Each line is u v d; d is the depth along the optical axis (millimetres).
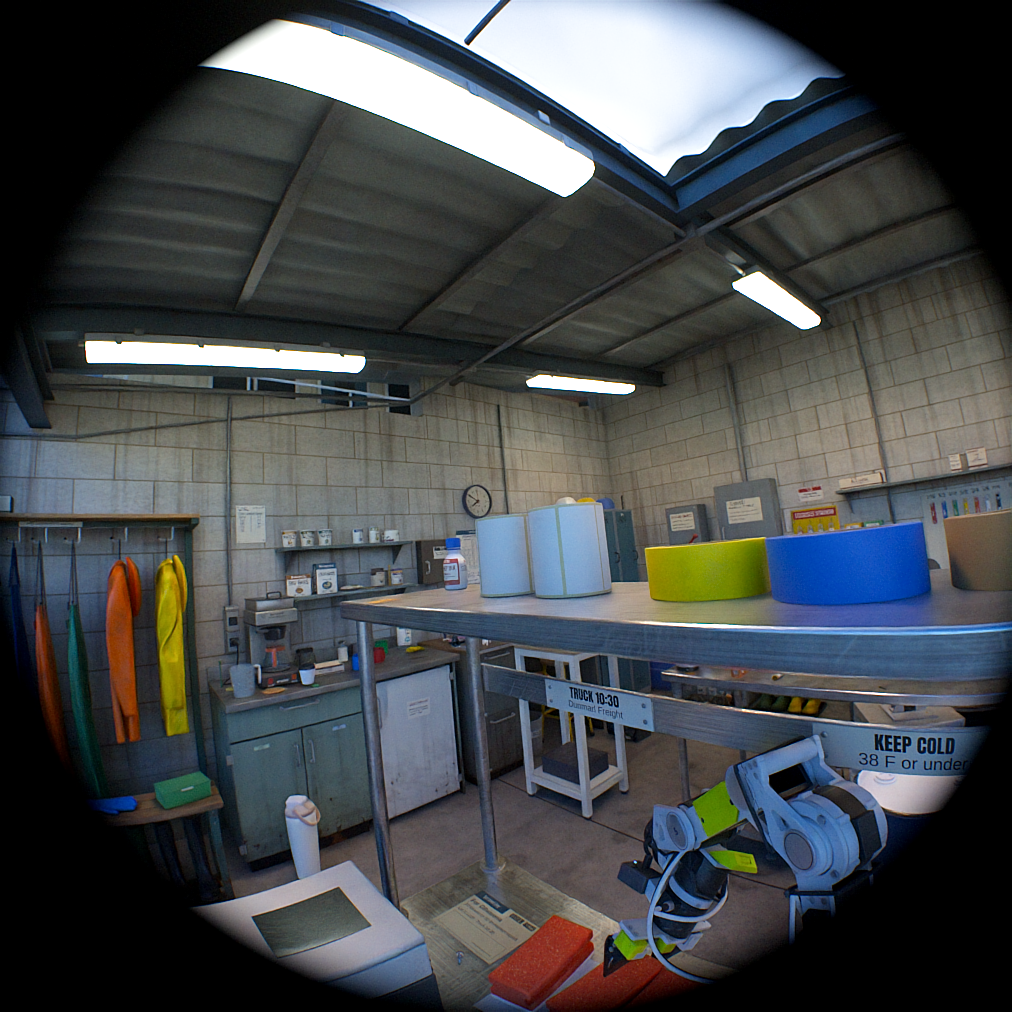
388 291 2322
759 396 4010
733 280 2297
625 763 2579
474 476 3932
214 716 2297
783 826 348
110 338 1679
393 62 837
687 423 4537
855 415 3425
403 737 2527
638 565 4927
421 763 2568
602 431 5261
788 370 3819
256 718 2051
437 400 3803
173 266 1683
